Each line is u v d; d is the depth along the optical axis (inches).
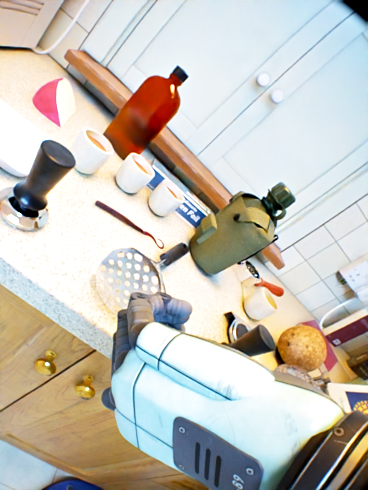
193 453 4.30
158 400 4.66
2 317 15.28
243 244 18.95
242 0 21.99
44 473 35.26
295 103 26.18
